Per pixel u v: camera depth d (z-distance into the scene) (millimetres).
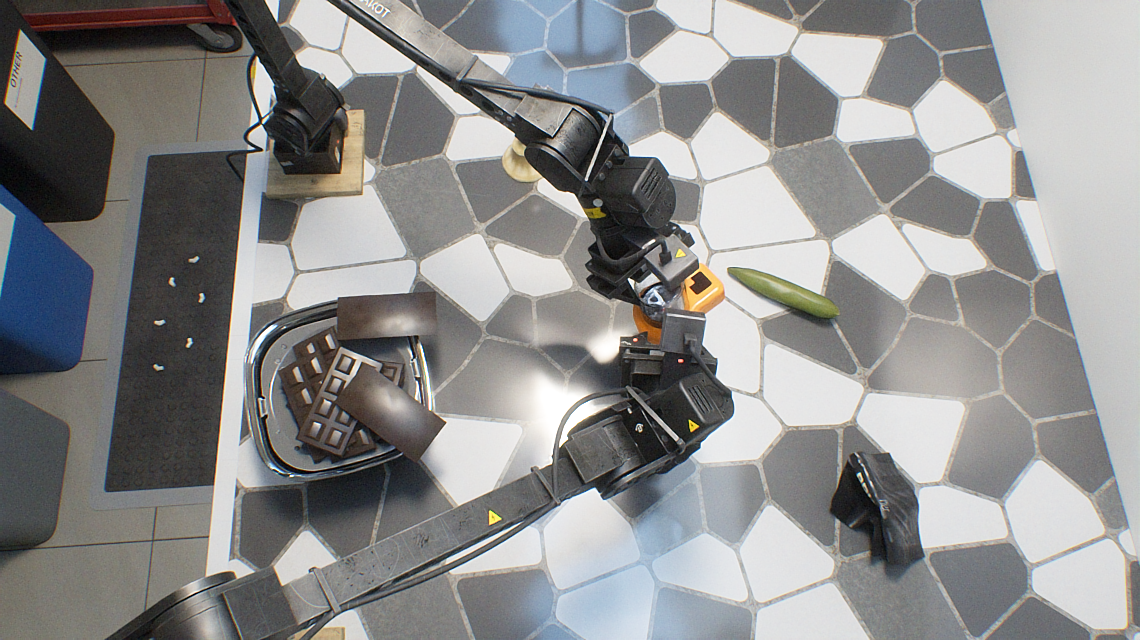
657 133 1423
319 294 1319
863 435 1238
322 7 1519
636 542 1183
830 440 1235
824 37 1494
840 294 1318
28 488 1904
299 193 1365
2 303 1842
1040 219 1364
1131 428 1174
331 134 1330
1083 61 1239
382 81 1461
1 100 1873
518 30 1500
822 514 1197
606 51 1484
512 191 1384
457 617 1148
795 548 1180
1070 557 1176
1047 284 1323
